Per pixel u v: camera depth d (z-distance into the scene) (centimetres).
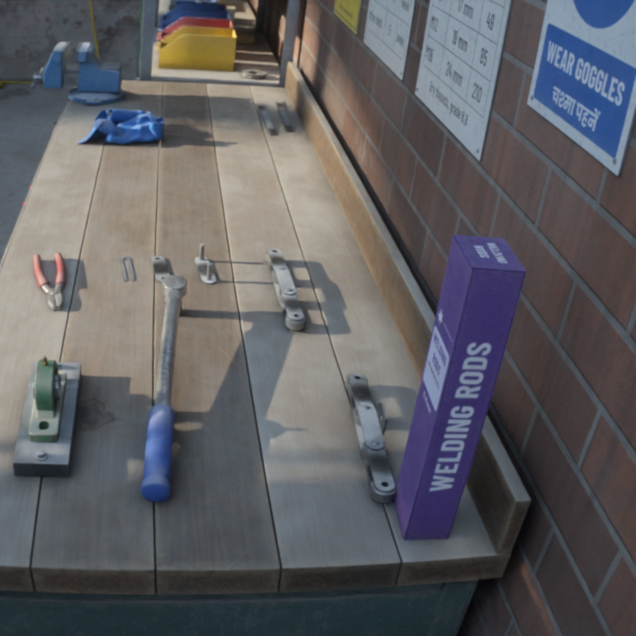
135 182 178.6
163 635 94.6
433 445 87.0
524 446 97.0
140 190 175.0
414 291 130.0
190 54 269.1
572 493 84.5
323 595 95.6
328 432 110.7
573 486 84.4
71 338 122.2
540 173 94.5
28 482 93.9
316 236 164.8
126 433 104.8
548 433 91.0
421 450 89.5
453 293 81.6
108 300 133.4
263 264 151.4
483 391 84.1
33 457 94.8
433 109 131.5
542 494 91.5
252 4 410.4
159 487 92.8
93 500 93.1
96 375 115.0
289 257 155.2
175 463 101.1
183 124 218.0
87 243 150.3
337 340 131.5
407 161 146.3
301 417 112.9
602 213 80.4
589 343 82.7
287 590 90.3
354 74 186.9
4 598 87.5
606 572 76.2
